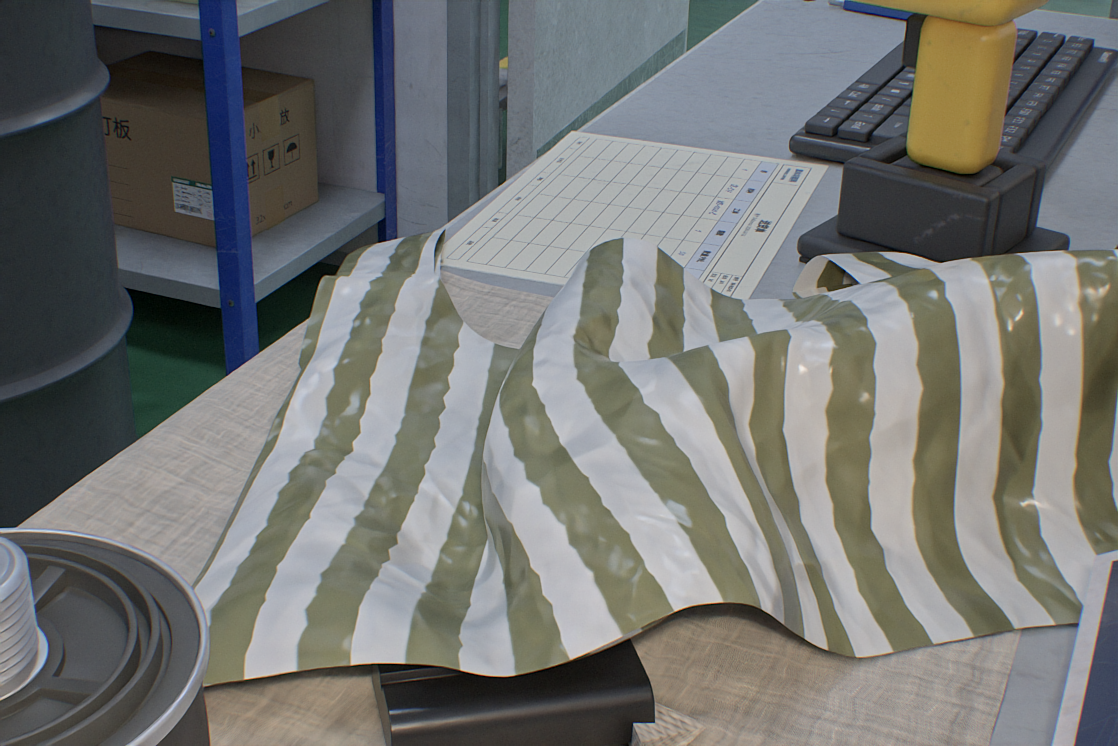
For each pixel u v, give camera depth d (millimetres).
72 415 1823
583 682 416
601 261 604
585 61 2733
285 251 2320
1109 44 1118
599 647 402
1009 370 502
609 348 553
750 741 428
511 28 2483
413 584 465
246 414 580
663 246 748
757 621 478
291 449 557
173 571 279
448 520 518
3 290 1695
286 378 606
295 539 475
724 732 430
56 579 275
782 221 782
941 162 706
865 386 494
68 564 277
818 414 499
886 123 869
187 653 260
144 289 2246
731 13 4275
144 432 2108
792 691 448
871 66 1045
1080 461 516
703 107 952
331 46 2489
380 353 606
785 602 432
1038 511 513
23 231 1690
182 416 574
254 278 2228
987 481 508
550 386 502
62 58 1684
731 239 759
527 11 2462
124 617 268
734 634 472
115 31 2644
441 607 450
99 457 1886
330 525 488
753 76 1015
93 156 1782
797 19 1154
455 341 632
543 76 2545
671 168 849
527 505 459
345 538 481
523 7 2461
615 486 447
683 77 1009
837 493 499
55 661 256
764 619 479
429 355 617
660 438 460
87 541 289
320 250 2363
